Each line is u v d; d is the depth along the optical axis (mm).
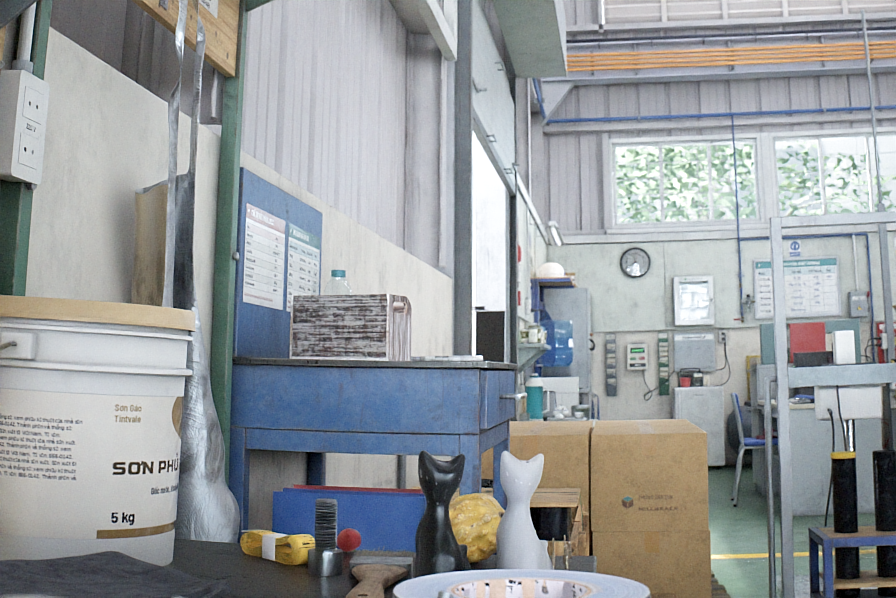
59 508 862
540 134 12330
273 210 2322
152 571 694
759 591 4543
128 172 1652
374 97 4314
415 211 4874
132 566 705
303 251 2529
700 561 3388
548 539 2648
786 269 11408
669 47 12204
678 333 11403
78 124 1496
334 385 1987
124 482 893
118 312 922
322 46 3551
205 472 1507
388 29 4654
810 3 12424
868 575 3482
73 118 1482
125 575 690
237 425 1989
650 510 3466
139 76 2103
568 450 3572
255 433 1982
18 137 1250
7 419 883
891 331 8651
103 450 889
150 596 637
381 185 4369
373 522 1967
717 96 12320
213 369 1930
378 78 4406
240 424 1989
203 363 1584
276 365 2015
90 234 1510
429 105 5015
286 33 3164
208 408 1556
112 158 1599
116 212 1600
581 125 12310
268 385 2005
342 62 3821
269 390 2002
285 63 3137
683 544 3414
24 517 857
